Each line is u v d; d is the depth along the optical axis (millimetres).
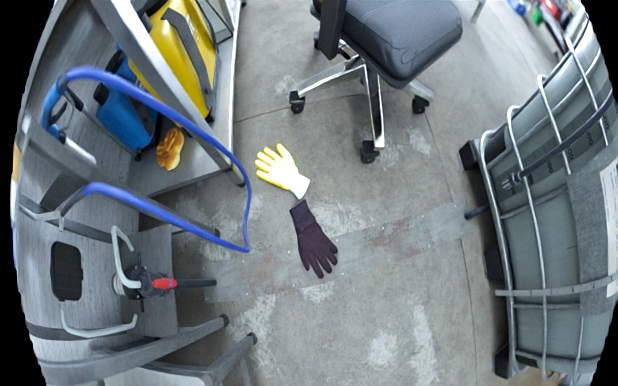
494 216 674
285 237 800
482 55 1077
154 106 273
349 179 850
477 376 631
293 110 903
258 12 1136
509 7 1444
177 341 408
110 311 491
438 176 852
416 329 708
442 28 468
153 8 364
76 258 213
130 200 276
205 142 531
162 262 568
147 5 359
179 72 478
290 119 920
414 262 769
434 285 745
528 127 447
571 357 187
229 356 480
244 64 1014
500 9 1361
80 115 399
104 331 288
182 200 839
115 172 636
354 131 902
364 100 942
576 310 224
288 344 707
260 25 1097
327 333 716
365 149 795
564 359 221
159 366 369
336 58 1009
